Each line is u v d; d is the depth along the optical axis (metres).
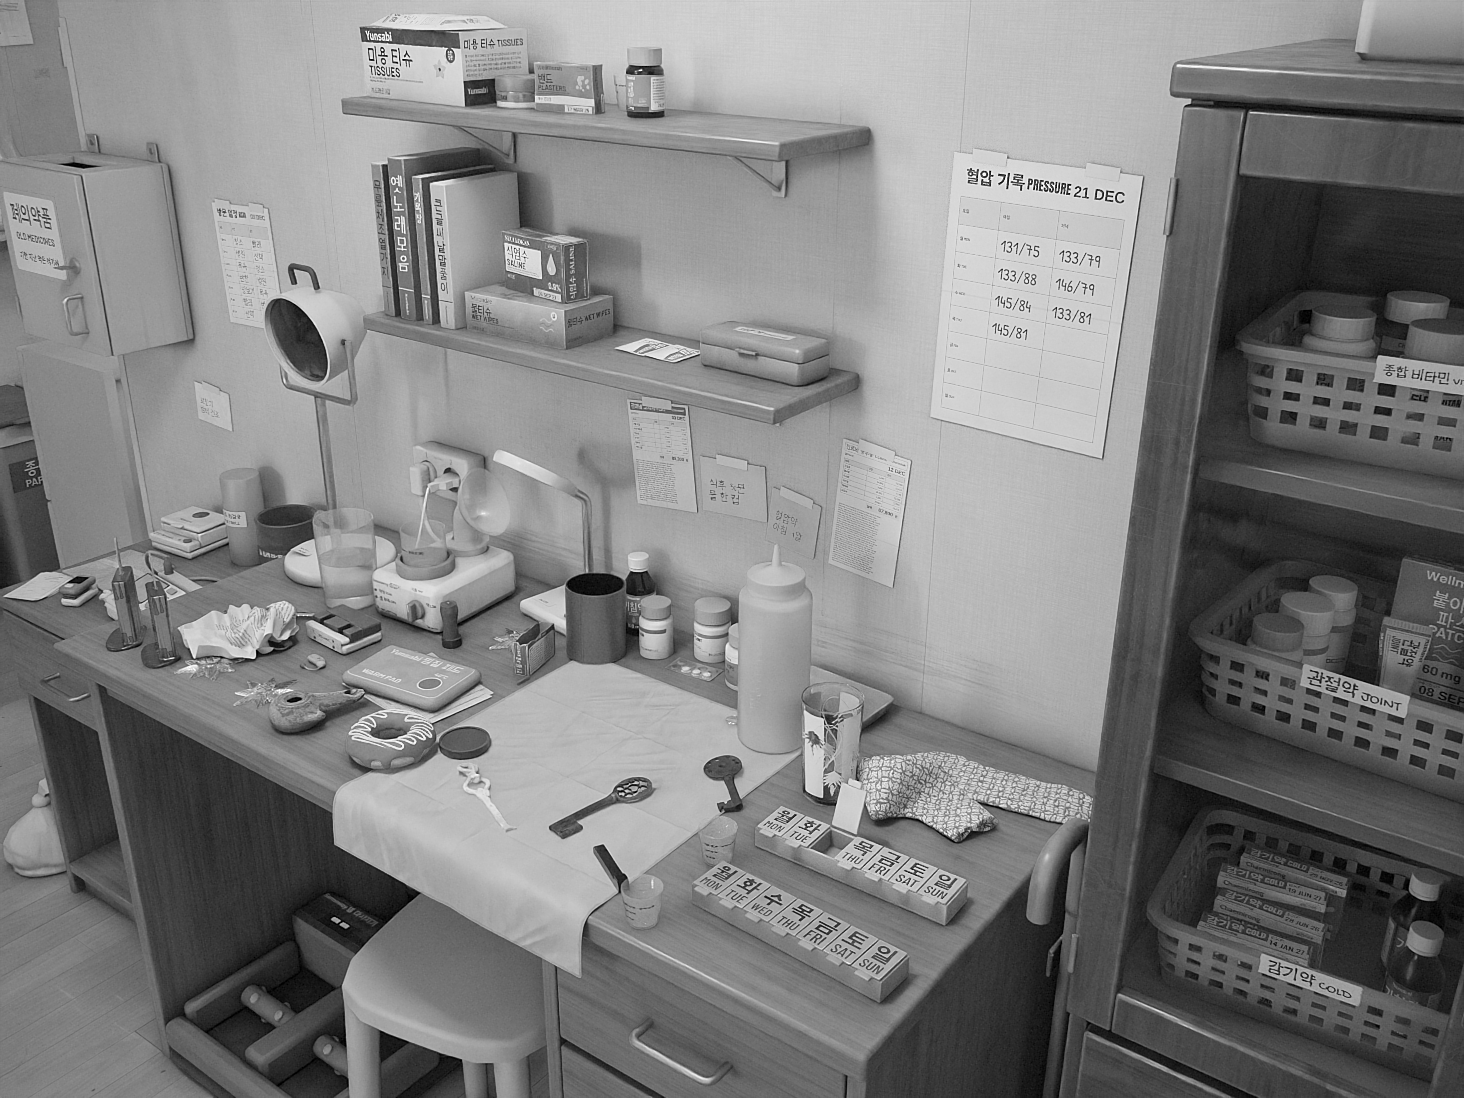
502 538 2.134
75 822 2.544
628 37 1.694
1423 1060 1.230
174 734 2.053
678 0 1.634
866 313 1.618
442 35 1.668
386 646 1.902
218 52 2.167
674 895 1.408
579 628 1.839
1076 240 1.437
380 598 1.965
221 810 2.158
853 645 1.788
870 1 1.490
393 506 2.271
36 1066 2.185
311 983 2.315
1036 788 1.580
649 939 1.345
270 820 2.243
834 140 1.482
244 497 2.387
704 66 1.642
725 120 1.575
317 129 2.087
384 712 1.668
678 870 1.446
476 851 1.468
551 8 1.750
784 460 1.759
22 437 3.545
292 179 2.159
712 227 1.710
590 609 1.824
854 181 1.571
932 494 1.643
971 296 1.528
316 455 2.353
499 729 1.702
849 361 1.653
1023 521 1.582
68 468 3.245
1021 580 1.608
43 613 2.258
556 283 1.734
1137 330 1.431
